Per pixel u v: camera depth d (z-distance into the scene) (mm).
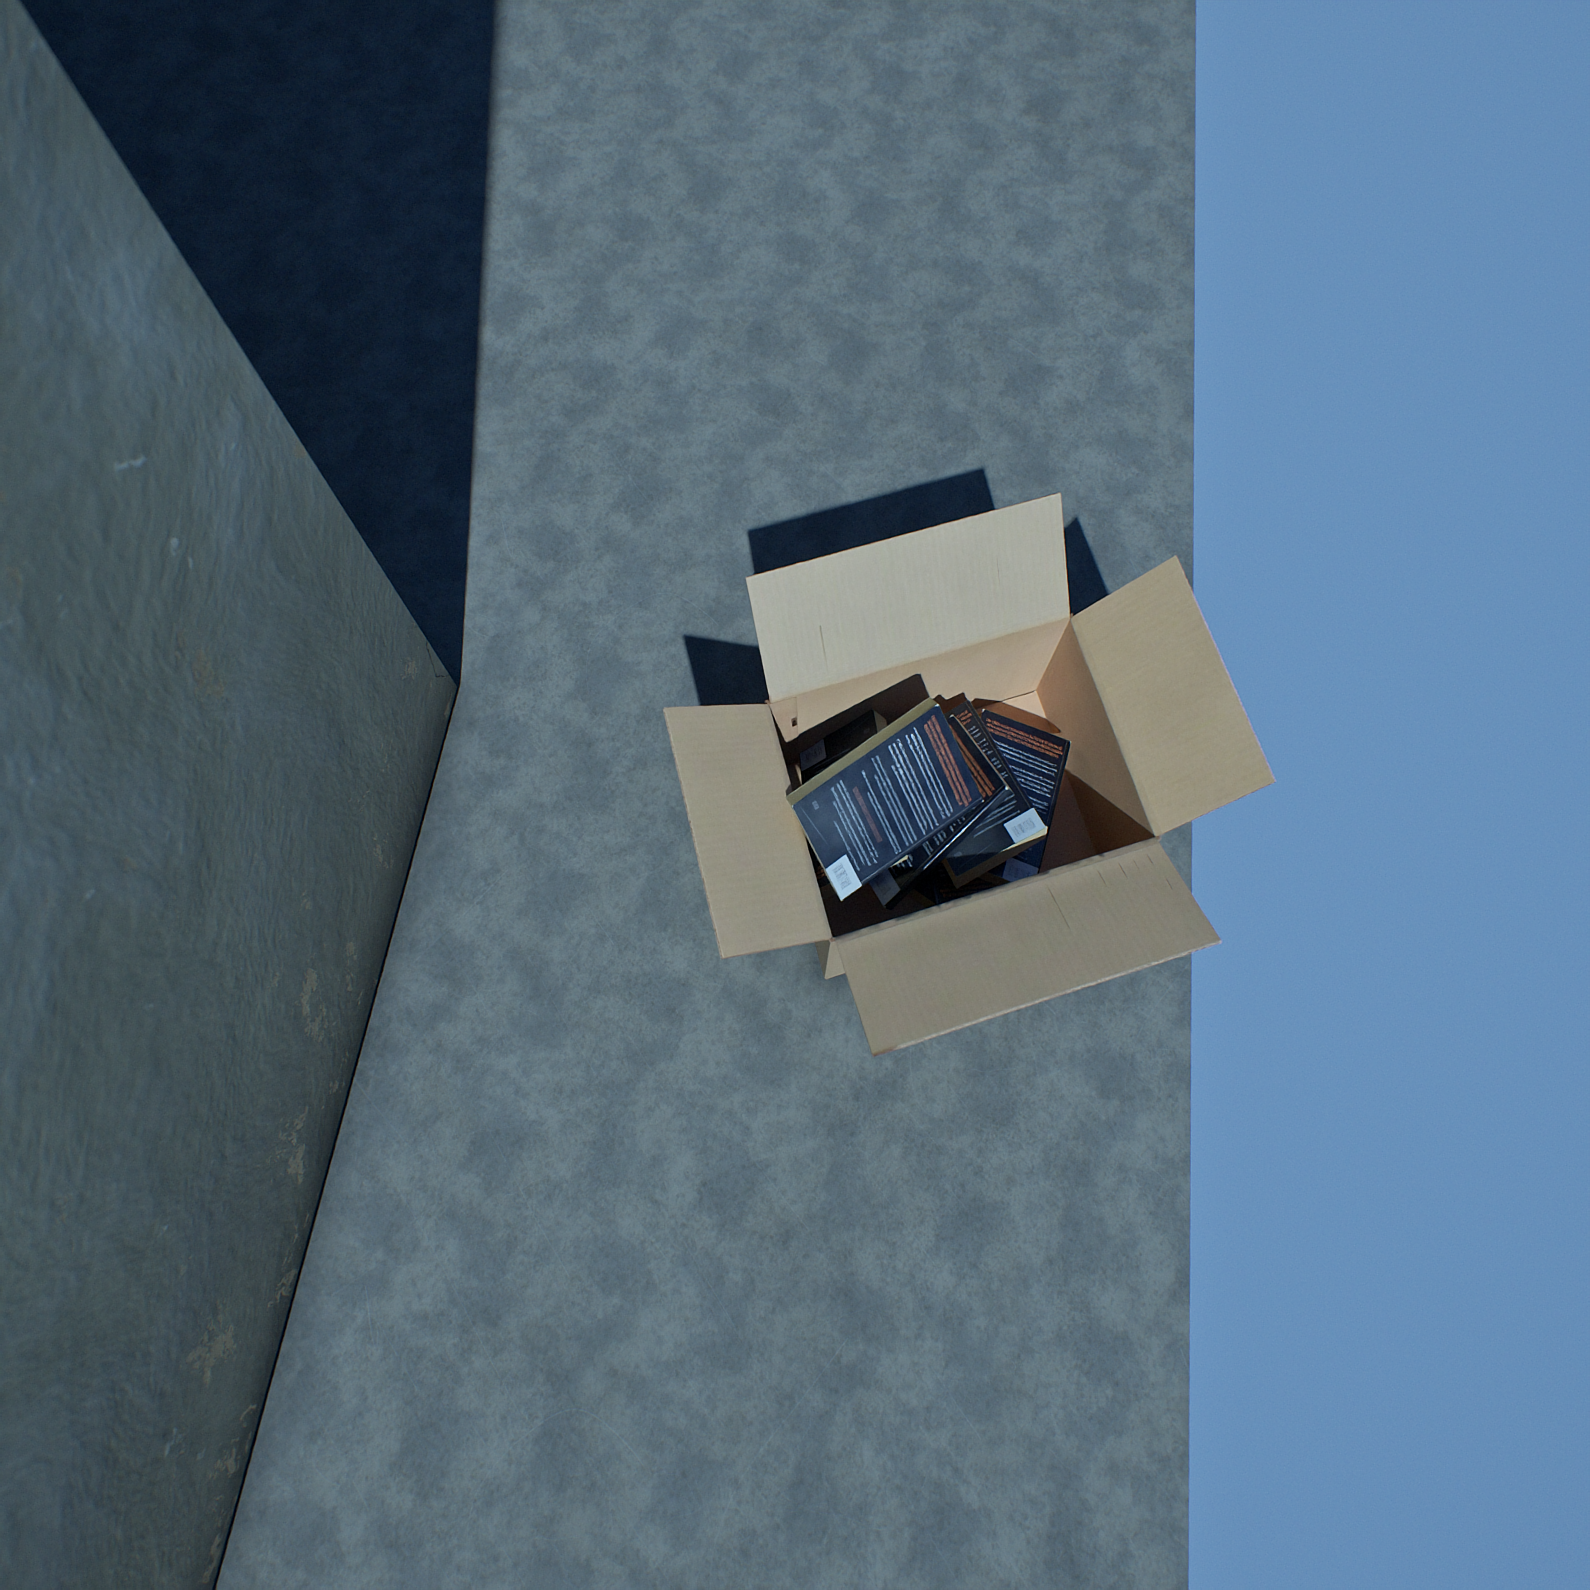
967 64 1621
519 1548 956
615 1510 966
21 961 617
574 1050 1108
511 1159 1070
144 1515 814
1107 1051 1111
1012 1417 994
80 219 591
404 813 1134
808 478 1357
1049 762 1138
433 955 1141
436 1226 1048
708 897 922
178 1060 783
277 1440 984
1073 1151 1076
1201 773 984
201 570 737
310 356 1420
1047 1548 958
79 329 600
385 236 1494
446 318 1444
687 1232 1048
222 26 1640
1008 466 1365
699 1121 1084
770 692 1040
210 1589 930
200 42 1627
